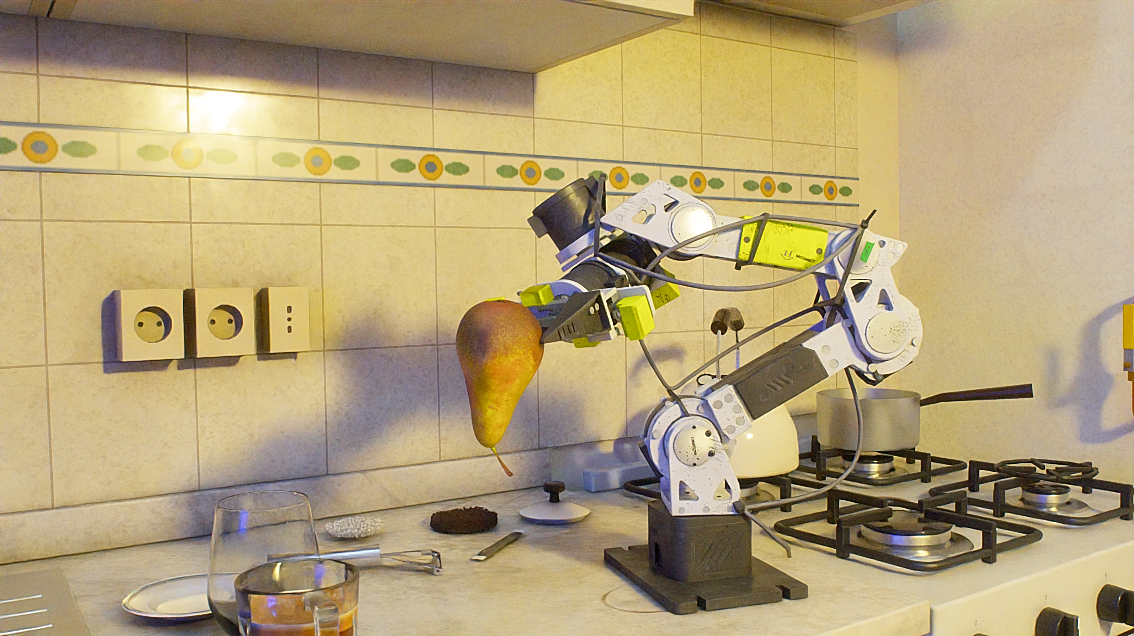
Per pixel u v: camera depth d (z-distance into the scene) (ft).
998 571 3.081
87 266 3.324
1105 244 4.714
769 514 3.909
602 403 4.545
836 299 2.815
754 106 5.032
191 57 3.495
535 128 4.306
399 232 3.963
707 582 2.810
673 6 3.362
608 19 3.426
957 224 5.408
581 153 4.444
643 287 2.552
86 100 3.307
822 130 5.317
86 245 3.321
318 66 3.757
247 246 3.626
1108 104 4.673
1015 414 5.152
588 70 4.454
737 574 2.862
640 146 4.629
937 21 5.460
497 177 4.197
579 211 2.831
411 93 3.975
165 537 3.454
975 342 5.340
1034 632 3.047
